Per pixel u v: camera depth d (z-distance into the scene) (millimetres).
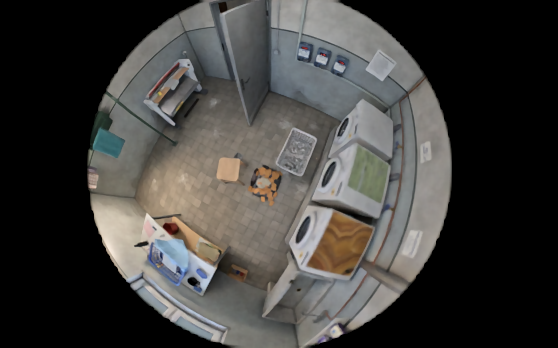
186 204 2174
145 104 1691
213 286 1416
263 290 1825
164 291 784
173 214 1936
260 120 2499
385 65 936
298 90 2298
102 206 1001
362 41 845
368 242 981
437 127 518
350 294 792
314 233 1156
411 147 910
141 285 655
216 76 2745
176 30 1173
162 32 962
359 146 1175
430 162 602
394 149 1129
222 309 1019
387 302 372
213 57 2103
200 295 1095
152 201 2164
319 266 952
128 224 1332
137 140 1868
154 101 1609
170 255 1036
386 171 1123
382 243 833
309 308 1078
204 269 1194
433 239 342
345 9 543
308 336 659
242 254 2007
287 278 1267
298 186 2249
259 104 2486
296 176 2282
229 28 704
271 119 2503
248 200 2201
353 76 1431
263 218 2141
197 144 2408
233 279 1835
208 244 1816
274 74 2144
